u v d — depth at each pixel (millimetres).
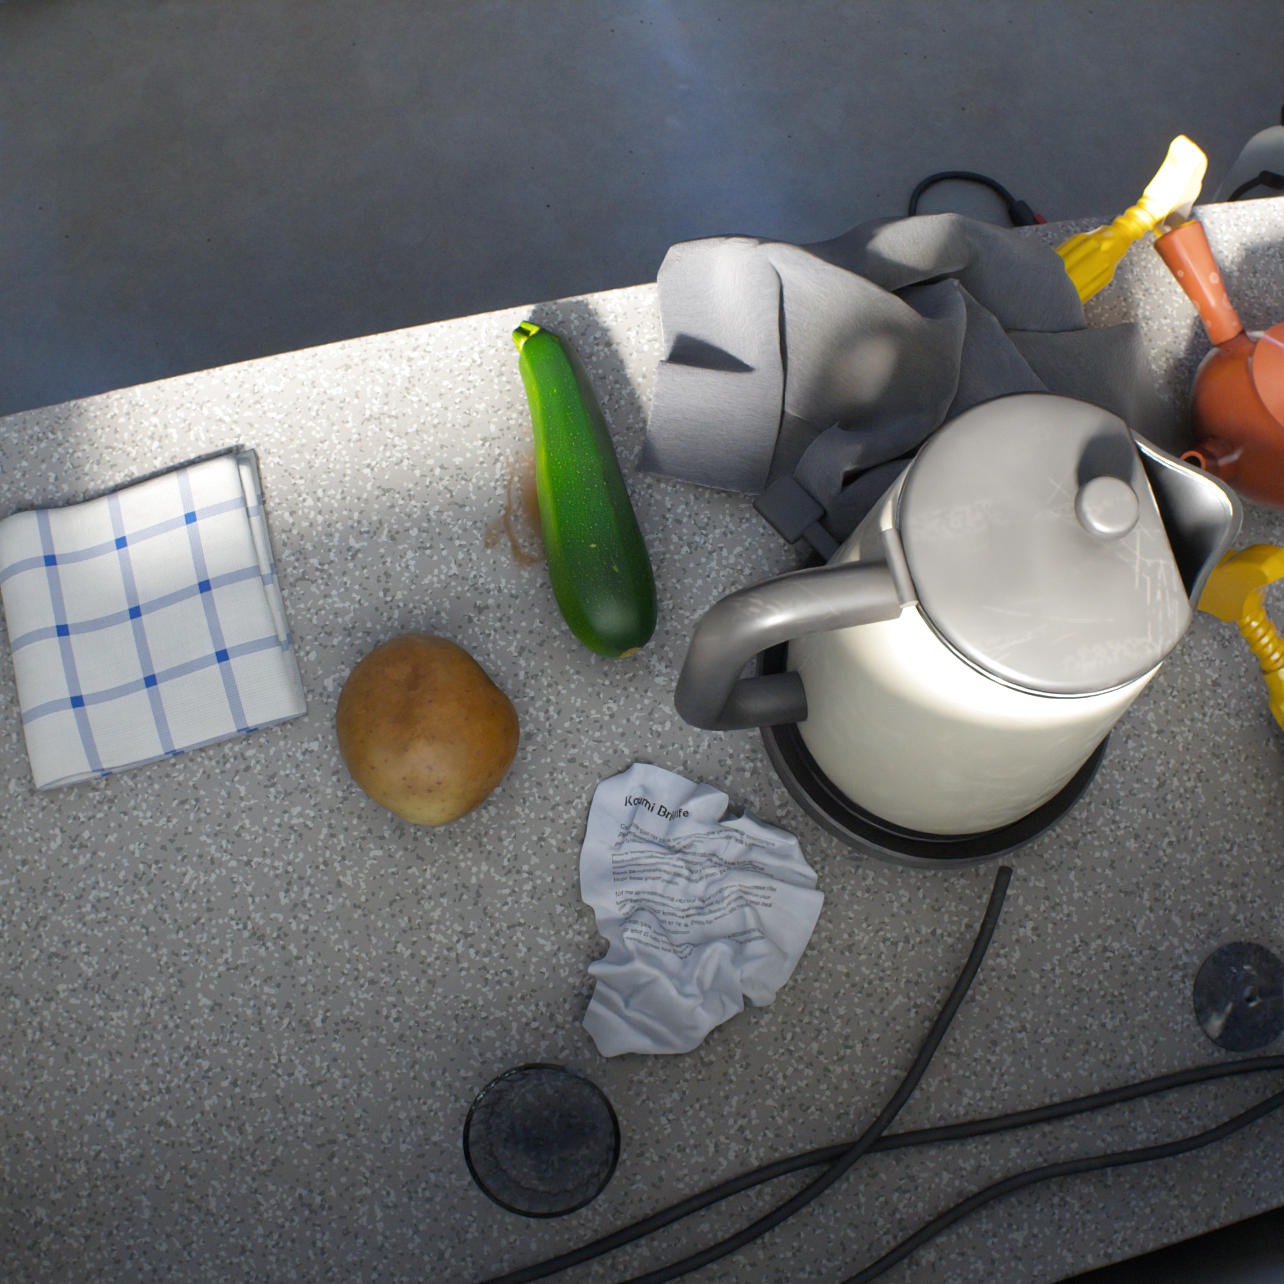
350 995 680
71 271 1820
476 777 656
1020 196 1860
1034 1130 660
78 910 691
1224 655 735
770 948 666
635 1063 671
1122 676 498
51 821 705
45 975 681
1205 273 739
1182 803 710
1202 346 794
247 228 1837
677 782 711
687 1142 660
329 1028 675
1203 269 738
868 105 1904
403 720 651
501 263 1819
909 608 522
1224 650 736
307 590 744
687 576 747
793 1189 653
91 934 688
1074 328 746
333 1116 662
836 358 752
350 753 659
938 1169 655
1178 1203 647
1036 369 758
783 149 1878
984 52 1939
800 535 711
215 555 741
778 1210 642
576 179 1860
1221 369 728
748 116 1895
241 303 1801
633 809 707
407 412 776
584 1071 670
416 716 651
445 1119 662
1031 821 689
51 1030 672
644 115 1894
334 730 721
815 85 1914
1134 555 508
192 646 728
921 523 514
